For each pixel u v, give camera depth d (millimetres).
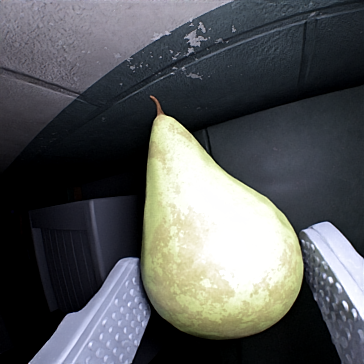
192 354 1196
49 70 110
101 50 108
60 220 361
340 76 168
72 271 391
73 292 395
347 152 179
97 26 87
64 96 147
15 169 330
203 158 70
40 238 486
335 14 84
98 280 288
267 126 229
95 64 120
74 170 456
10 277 1269
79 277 373
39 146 245
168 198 60
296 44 121
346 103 178
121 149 351
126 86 157
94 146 303
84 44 98
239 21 99
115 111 199
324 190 193
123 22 89
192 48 123
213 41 117
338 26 95
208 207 54
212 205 55
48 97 141
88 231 300
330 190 189
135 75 144
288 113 216
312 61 143
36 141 225
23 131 187
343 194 181
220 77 166
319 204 195
